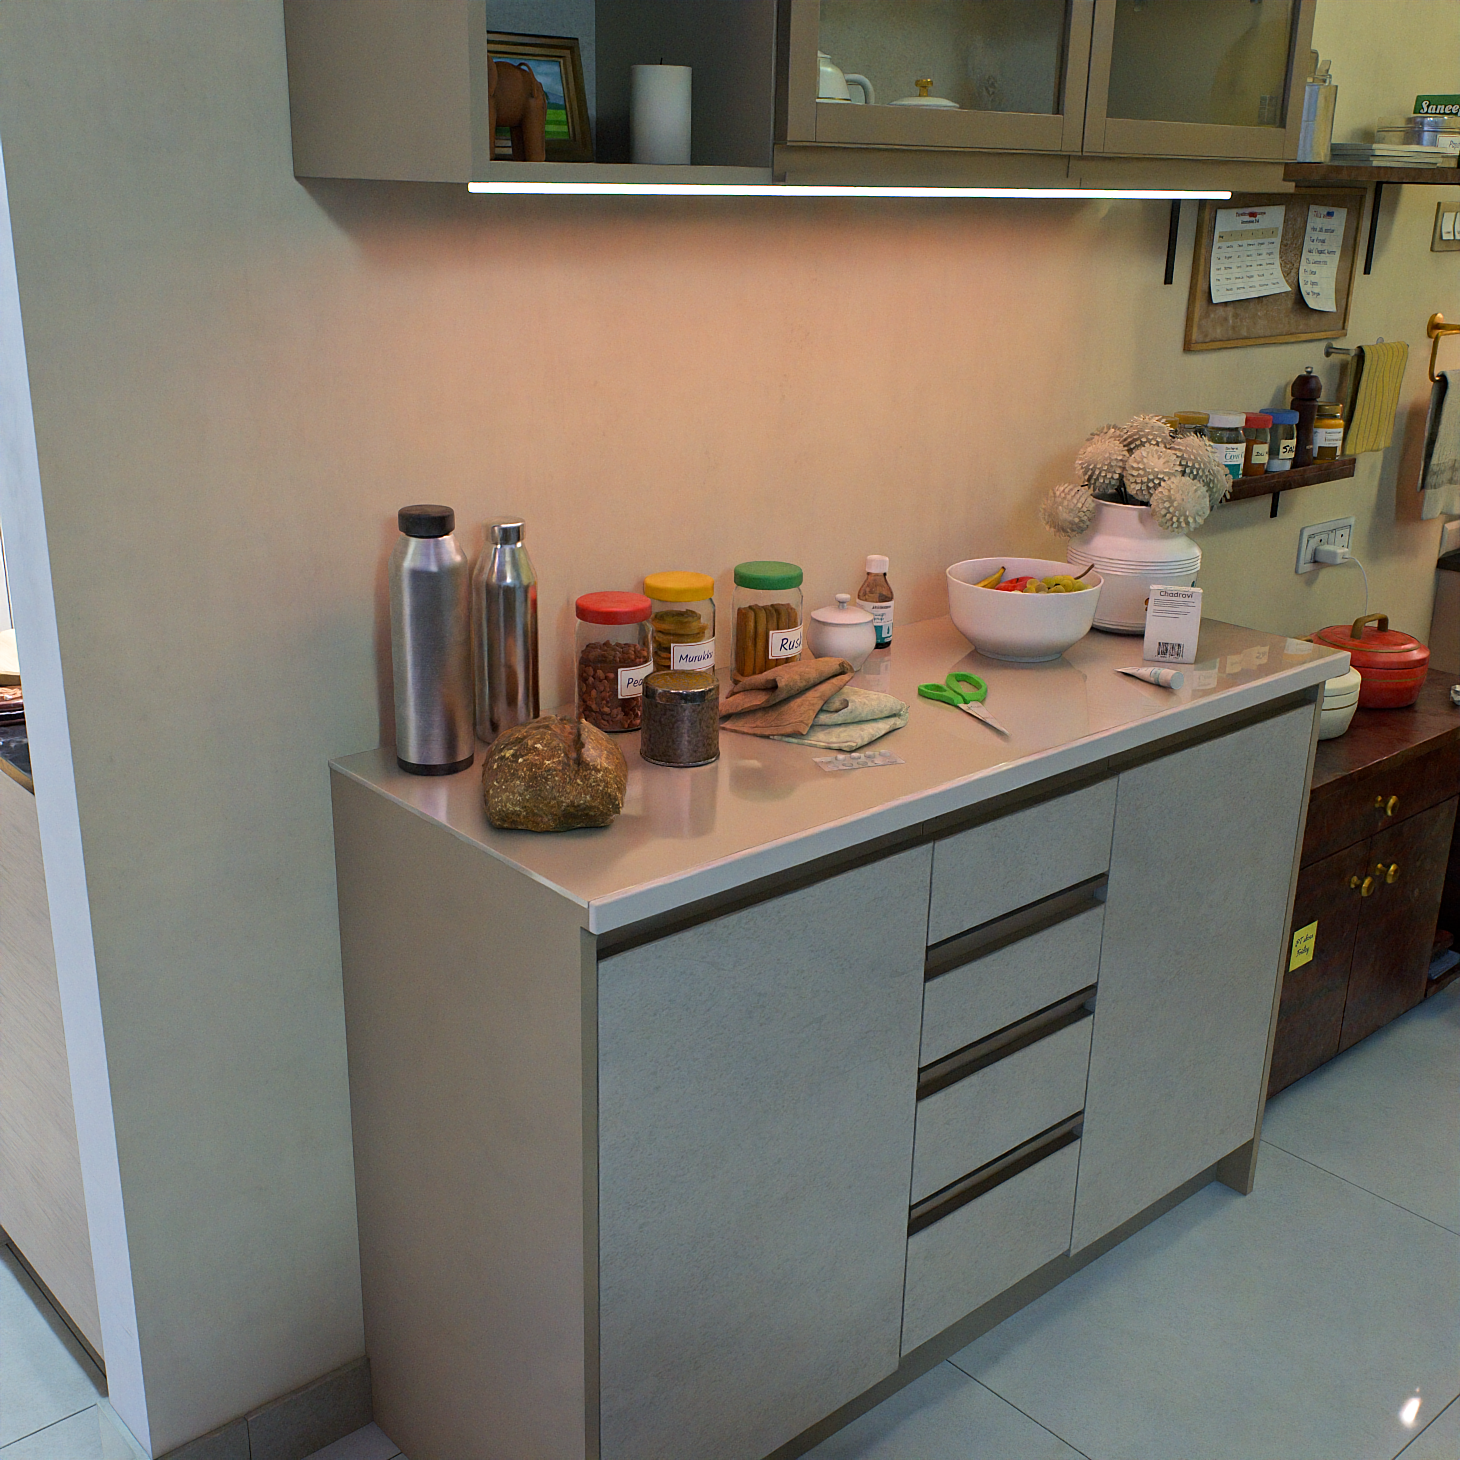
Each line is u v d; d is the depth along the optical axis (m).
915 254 2.191
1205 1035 2.331
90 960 1.676
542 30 1.723
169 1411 1.866
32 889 1.844
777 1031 1.698
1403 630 3.440
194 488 1.607
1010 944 1.943
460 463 1.802
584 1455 1.667
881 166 1.705
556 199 1.798
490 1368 1.787
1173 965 2.218
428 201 1.696
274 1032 1.830
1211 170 2.088
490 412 1.811
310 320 1.643
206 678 1.667
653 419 1.966
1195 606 2.178
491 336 1.787
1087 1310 2.292
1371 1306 2.313
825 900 1.695
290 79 1.560
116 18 1.450
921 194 1.820
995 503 2.436
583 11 1.750
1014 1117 2.048
